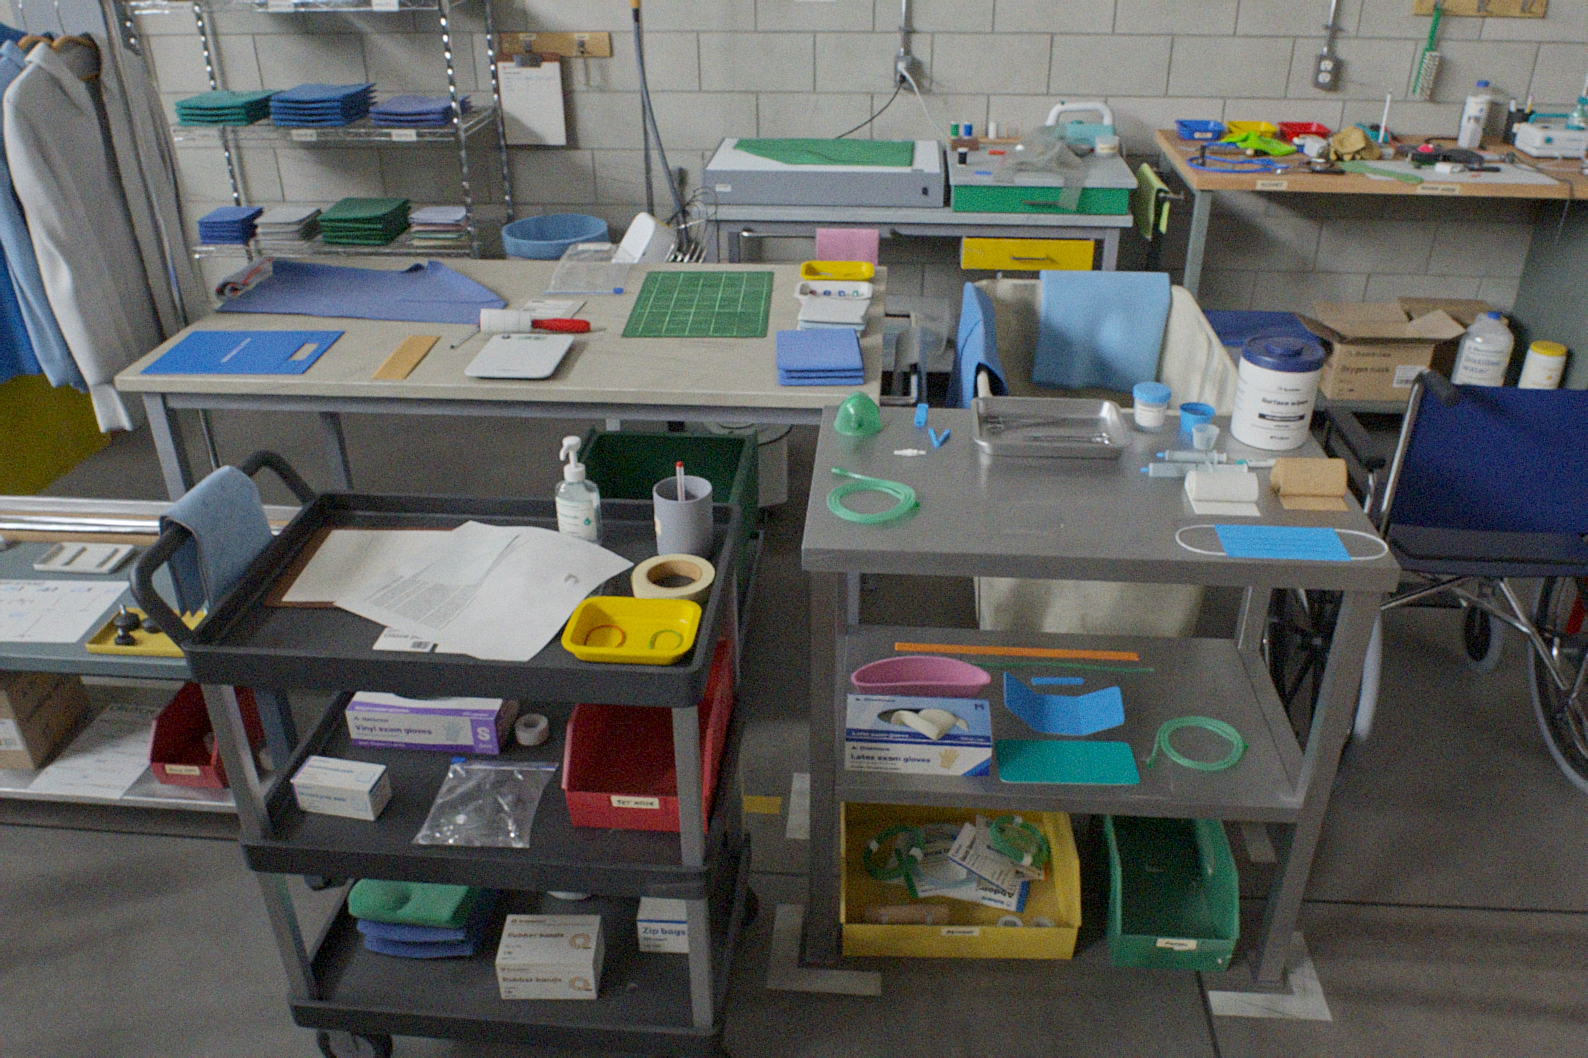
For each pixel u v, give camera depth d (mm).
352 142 4531
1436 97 4140
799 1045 2071
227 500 1753
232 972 2208
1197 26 4103
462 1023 1882
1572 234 3975
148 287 2836
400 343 2567
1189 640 2407
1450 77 4106
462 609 1713
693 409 2390
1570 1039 2054
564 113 4376
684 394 2335
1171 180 4350
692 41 4265
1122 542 1816
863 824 2533
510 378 2392
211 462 2947
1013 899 2337
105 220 2658
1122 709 2158
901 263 4580
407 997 1952
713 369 2424
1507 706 2861
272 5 3860
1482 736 2766
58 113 2489
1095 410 2202
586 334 2603
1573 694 2534
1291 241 4414
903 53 4195
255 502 1807
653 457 3198
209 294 4868
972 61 4219
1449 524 2373
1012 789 2033
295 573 1809
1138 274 2935
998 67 4221
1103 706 2189
